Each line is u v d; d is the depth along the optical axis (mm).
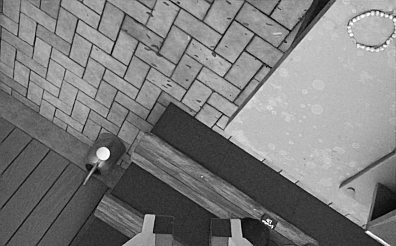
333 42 685
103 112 2738
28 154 2909
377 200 808
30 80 2834
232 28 1906
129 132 2769
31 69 2745
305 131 837
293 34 1802
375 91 714
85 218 2845
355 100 742
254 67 2002
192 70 2177
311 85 758
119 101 2592
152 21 2067
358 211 931
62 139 3042
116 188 2381
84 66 2505
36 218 2738
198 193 2408
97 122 2841
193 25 1984
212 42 2005
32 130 2996
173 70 2232
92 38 2319
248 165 2384
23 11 2398
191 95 2301
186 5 1923
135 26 2133
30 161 2892
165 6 1975
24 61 2717
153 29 2098
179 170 2329
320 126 813
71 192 2893
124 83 2461
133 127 2715
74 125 2984
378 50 656
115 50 2308
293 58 736
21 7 2383
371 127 766
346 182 875
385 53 661
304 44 709
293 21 1761
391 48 652
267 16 1795
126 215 2380
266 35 1858
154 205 2413
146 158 2382
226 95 2197
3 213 2683
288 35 1817
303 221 2339
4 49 2716
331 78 731
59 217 2790
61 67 2601
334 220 2414
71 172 2956
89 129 2939
